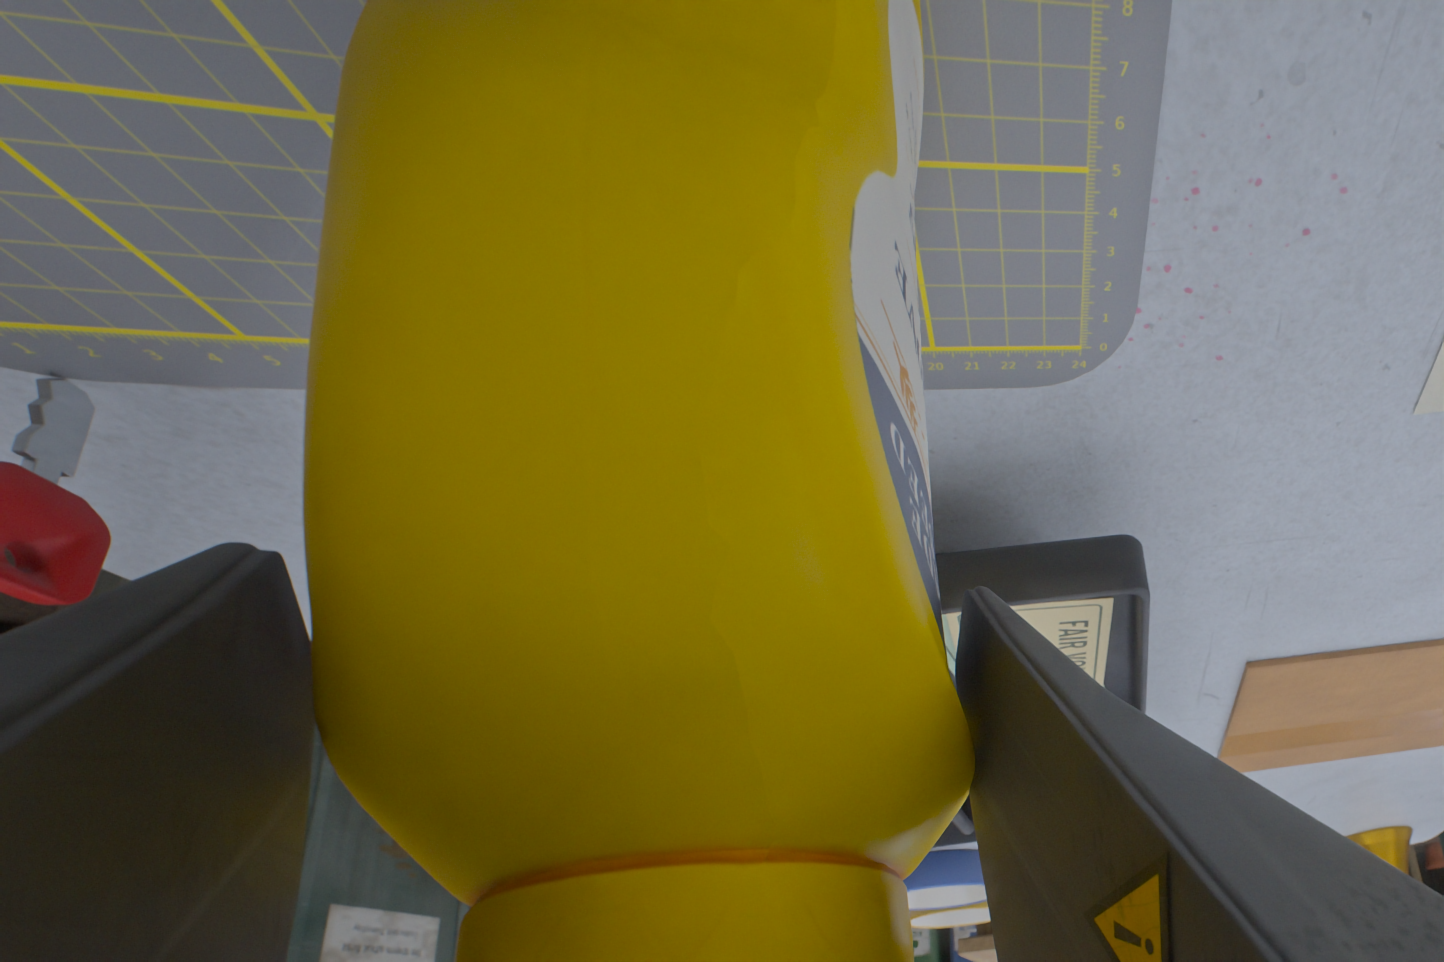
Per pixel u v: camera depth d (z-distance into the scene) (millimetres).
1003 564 241
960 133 167
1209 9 156
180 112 151
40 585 185
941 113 163
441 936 1602
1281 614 407
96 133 154
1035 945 84
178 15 140
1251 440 278
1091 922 72
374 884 1481
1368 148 186
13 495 183
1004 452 265
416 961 1540
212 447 221
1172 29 158
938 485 275
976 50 154
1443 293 229
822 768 74
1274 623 415
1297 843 64
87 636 53
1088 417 255
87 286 178
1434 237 211
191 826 57
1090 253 197
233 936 61
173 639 55
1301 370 250
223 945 60
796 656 68
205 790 58
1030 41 154
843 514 67
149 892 53
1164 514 311
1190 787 68
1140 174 181
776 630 66
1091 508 301
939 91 160
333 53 145
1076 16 152
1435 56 170
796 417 64
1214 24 159
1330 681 491
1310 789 758
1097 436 264
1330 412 270
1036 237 191
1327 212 200
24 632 52
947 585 237
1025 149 172
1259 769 651
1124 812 67
